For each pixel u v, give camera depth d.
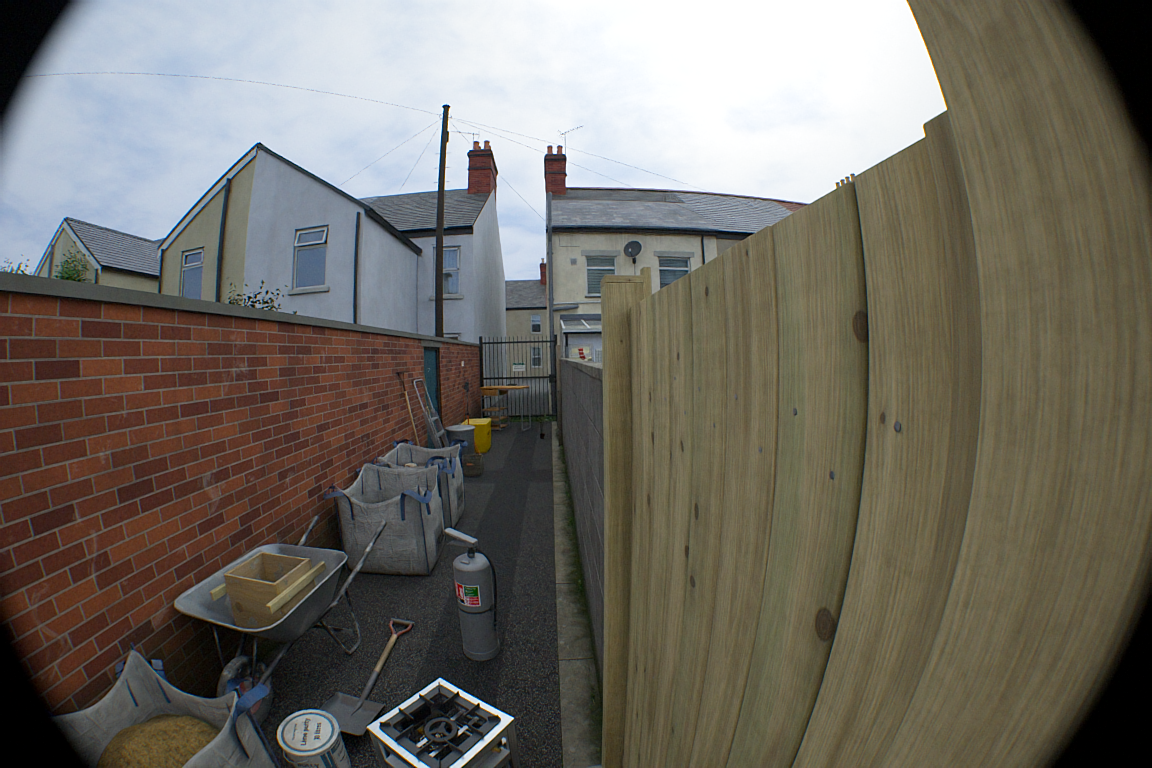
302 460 2.623
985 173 0.086
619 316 1.045
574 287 11.622
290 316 2.491
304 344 2.718
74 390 0.886
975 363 0.110
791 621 0.295
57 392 0.803
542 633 2.280
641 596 0.912
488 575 2.039
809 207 0.276
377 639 2.097
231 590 1.475
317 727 1.125
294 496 2.471
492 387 9.456
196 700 0.899
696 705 0.494
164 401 1.393
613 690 1.094
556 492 5.067
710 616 0.481
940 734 0.084
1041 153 0.063
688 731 0.511
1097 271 0.052
